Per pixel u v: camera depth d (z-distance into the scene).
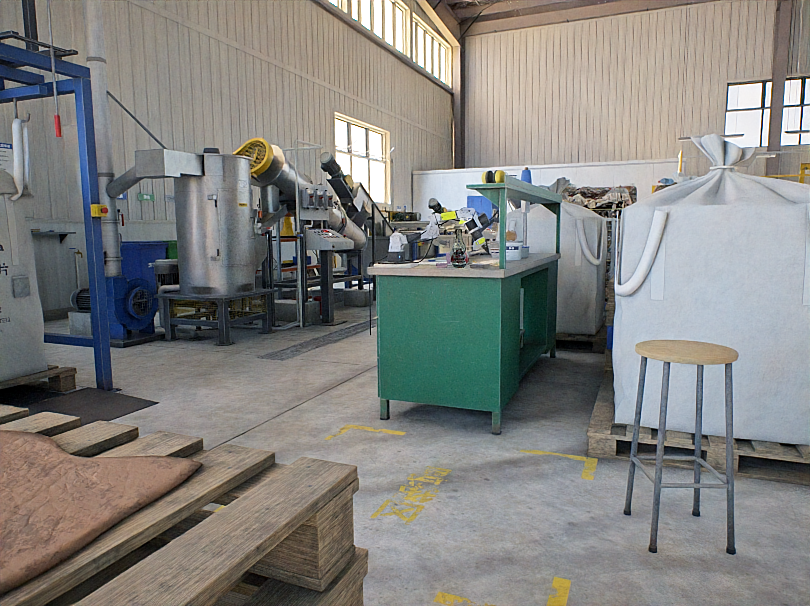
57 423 1.071
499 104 20.188
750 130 17.522
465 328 2.966
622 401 2.712
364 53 14.224
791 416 2.424
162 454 0.915
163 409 3.442
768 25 16.930
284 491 0.784
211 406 3.492
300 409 3.418
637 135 18.618
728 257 2.429
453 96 20.219
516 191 3.128
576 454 2.701
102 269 3.742
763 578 1.736
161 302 5.668
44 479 0.815
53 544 0.646
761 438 2.470
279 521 0.703
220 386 3.941
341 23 13.130
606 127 18.948
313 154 12.259
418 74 17.495
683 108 18.020
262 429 3.079
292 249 10.567
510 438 2.915
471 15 19.432
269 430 3.063
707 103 17.758
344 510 0.842
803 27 16.613
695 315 2.506
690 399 2.547
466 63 20.484
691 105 17.931
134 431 1.040
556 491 2.323
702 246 2.464
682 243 2.497
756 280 2.399
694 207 2.468
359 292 7.951
